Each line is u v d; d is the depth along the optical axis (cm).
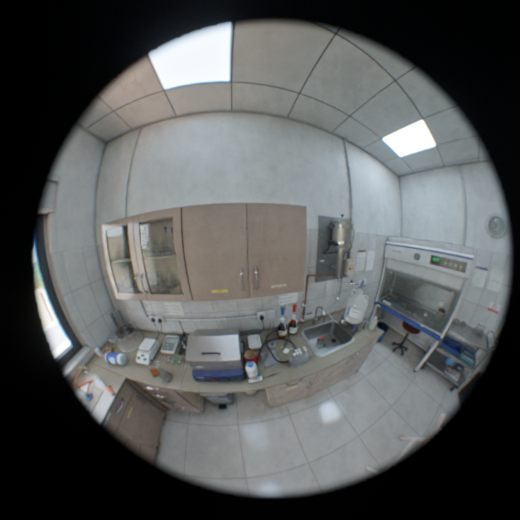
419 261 99.2
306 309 134.0
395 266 141.2
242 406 83.5
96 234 53.7
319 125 89.2
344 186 116.0
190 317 101.9
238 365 65.4
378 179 129.1
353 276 144.8
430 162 66.5
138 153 54.3
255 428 57.9
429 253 84.7
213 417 62.8
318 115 74.6
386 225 149.0
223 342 72.2
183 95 35.4
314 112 71.4
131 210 67.0
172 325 97.9
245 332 119.1
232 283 74.2
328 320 133.7
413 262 108.2
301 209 75.9
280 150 92.1
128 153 49.3
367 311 177.2
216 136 74.7
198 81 27.6
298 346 99.7
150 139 54.4
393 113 38.2
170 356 70.6
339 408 71.3
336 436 39.4
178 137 64.3
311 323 131.8
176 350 79.2
